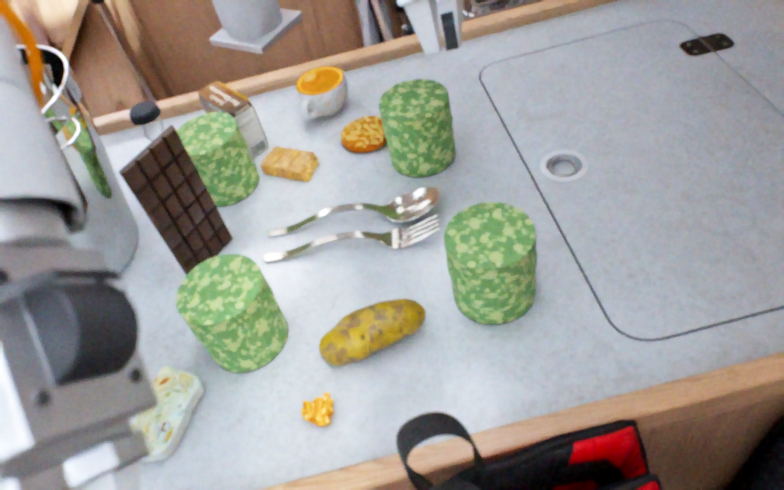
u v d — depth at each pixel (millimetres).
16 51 258
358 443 508
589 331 540
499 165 702
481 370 533
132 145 857
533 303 570
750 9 820
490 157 713
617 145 690
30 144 232
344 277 630
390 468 469
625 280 569
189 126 716
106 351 223
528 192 666
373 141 747
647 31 827
